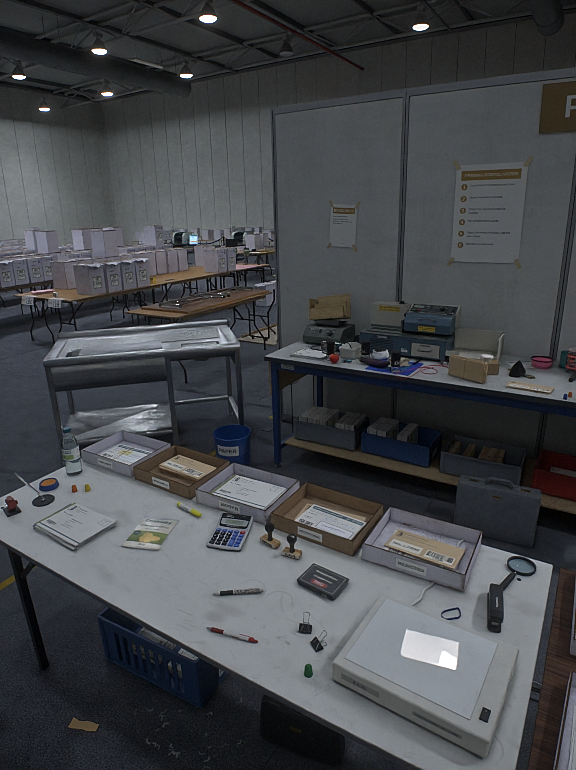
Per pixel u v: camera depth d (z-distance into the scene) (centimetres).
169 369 372.0
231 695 190.2
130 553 155.2
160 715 182.5
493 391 263.2
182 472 197.7
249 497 179.7
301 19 1899.6
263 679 111.4
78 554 155.0
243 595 137.0
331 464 366.1
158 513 176.1
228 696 189.8
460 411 357.3
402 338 321.6
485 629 122.9
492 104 291.6
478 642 112.1
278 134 369.0
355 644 112.9
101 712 183.7
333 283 381.0
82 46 2106.8
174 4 1720.1
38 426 445.8
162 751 169.5
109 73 1938.7
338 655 110.4
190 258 2127.5
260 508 172.9
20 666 203.5
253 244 1427.3
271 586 140.1
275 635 123.4
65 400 508.2
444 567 144.2
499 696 99.0
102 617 198.1
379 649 111.3
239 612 131.0
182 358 372.0
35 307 1008.0
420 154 321.4
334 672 109.1
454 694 99.8
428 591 136.3
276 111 364.2
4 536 164.3
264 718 167.7
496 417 344.9
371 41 1881.8
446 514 301.8
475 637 113.5
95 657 208.0
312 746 161.1
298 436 364.9
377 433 336.2
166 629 125.9
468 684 101.9
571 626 122.4
